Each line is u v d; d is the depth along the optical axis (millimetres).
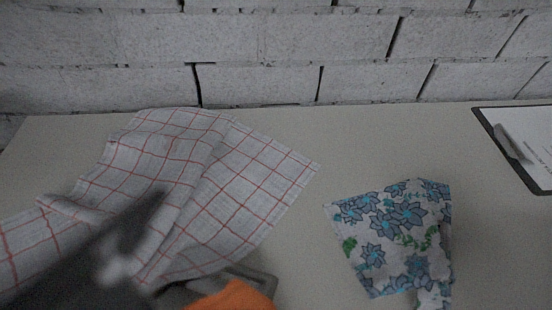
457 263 454
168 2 509
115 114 600
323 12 556
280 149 569
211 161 524
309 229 473
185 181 495
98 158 531
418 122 642
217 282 360
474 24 611
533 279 447
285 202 499
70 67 576
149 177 512
